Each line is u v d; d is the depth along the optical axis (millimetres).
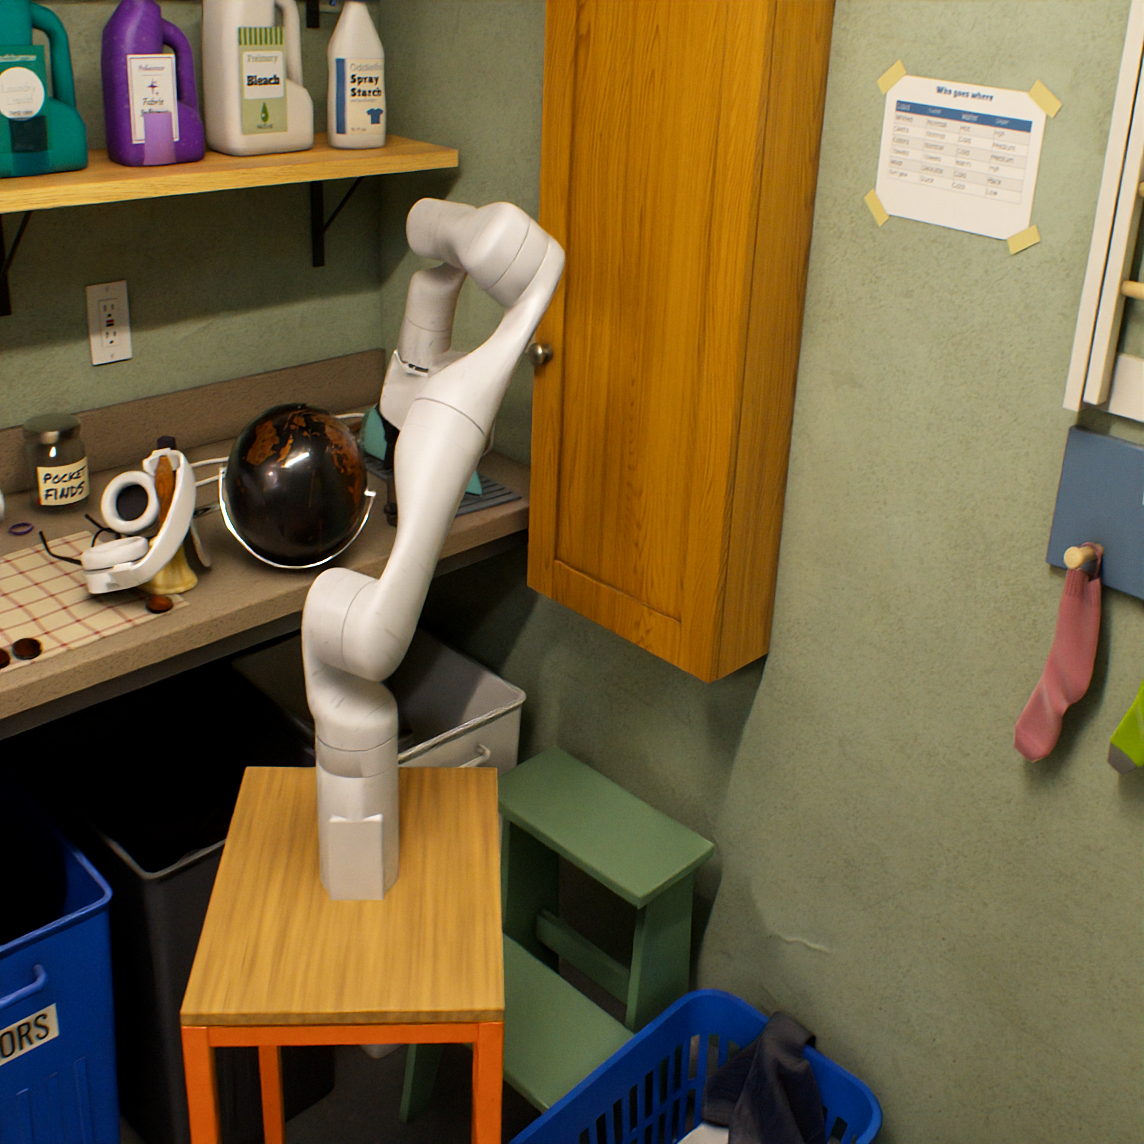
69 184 1692
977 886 1767
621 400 1856
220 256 2169
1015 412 1574
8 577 1744
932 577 1711
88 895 1820
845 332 1723
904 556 1735
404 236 2349
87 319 2029
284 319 2297
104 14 1914
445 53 2162
